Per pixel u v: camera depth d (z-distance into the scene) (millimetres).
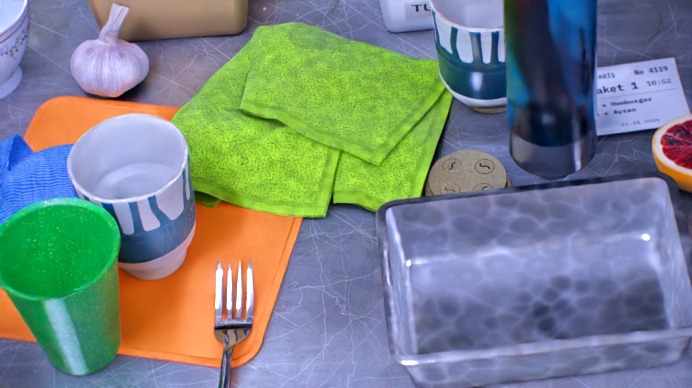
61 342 1279
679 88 1444
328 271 1362
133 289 1366
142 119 1338
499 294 1333
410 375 1272
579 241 1355
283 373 1307
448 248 1355
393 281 1288
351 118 1420
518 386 1282
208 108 1433
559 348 1238
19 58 1482
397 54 1475
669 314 1307
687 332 1236
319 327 1330
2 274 1266
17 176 1422
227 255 1378
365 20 1526
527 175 1403
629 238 1354
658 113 1428
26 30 1472
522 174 1405
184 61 1515
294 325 1333
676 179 1348
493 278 1342
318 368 1307
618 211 1341
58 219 1292
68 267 1318
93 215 1280
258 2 1552
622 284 1328
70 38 1545
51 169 1434
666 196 1319
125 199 1286
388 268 1293
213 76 1472
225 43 1524
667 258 1319
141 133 1346
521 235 1351
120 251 1330
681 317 1284
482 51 1379
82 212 1284
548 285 1334
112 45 1479
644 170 1396
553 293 1329
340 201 1388
